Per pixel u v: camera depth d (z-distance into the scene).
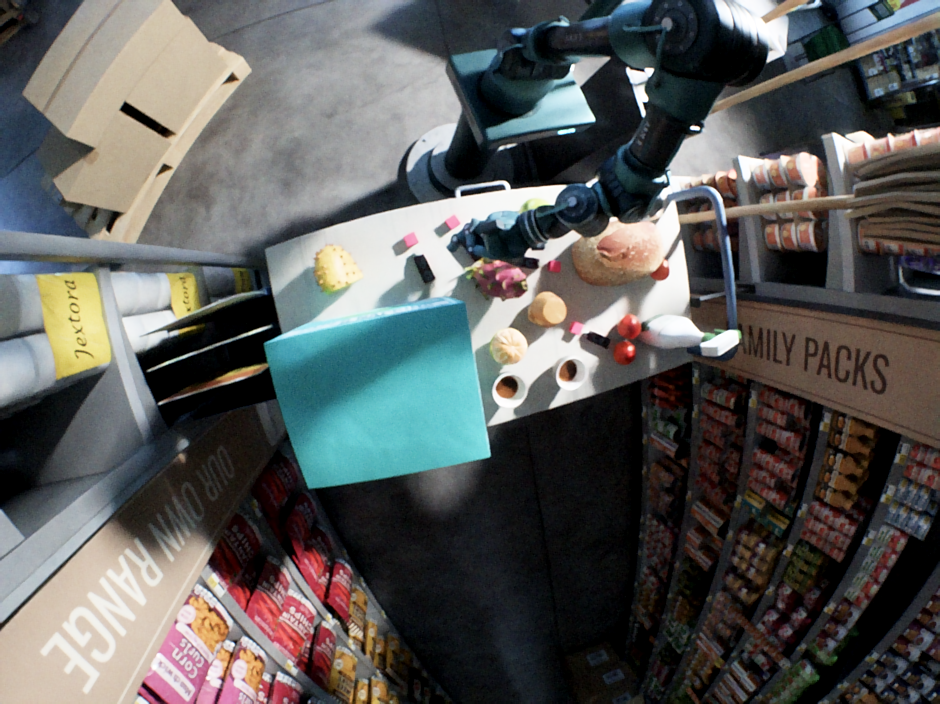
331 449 0.495
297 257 0.649
